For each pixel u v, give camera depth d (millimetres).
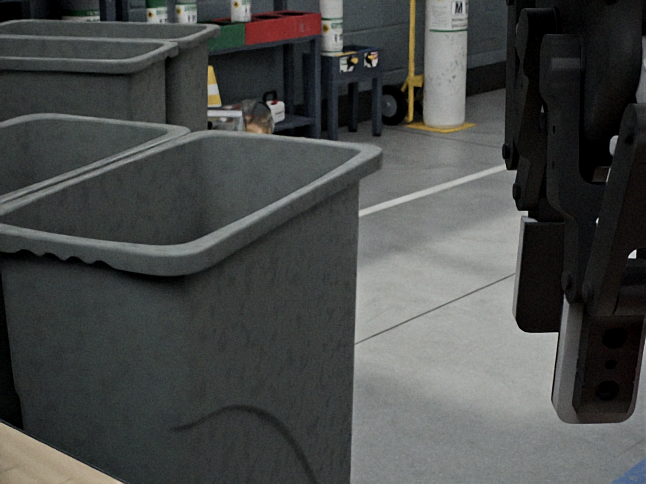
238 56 5294
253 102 4288
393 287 3680
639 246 281
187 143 1594
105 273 1186
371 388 2974
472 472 2563
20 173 1732
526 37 328
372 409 2859
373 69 5583
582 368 324
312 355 1456
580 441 2698
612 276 287
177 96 2566
